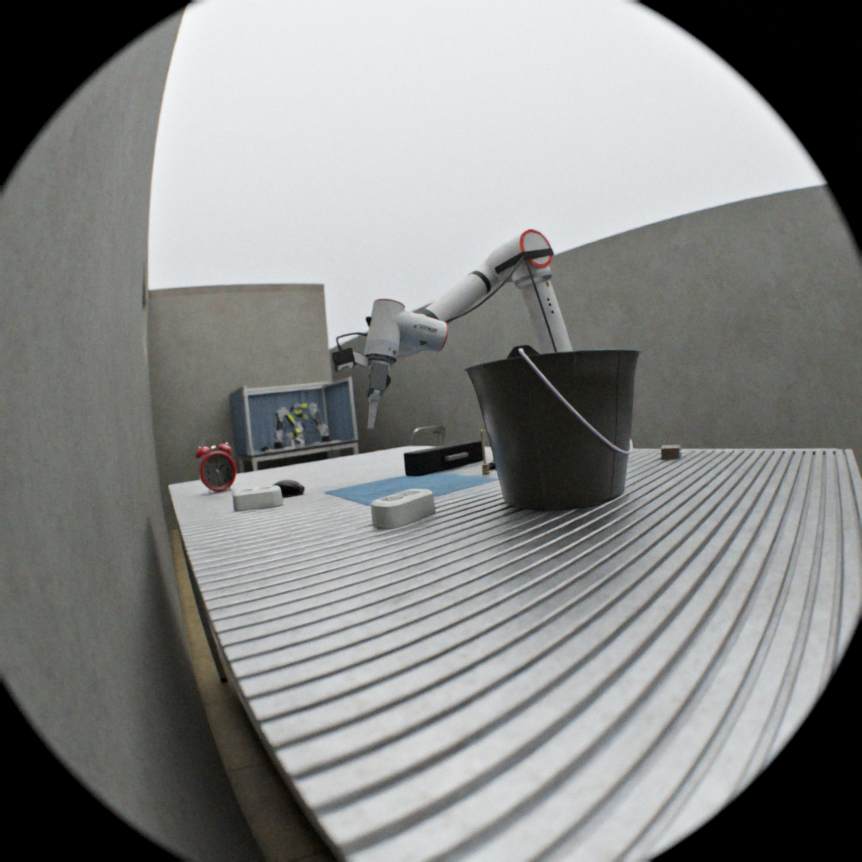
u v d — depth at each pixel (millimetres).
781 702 142
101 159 379
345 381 5120
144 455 1756
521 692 231
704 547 412
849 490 383
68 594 231
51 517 234
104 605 344
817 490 435
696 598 289
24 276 183
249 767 1015
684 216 2395
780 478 551
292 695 247
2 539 135
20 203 146
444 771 170
